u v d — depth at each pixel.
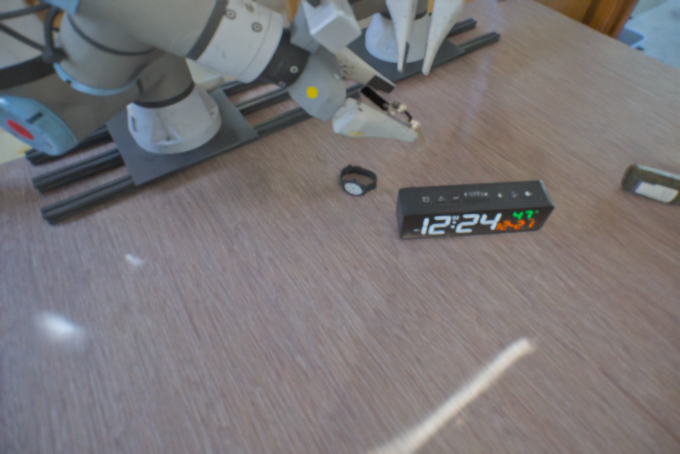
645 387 0.447
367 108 0.345
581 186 0.633
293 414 0.422
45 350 0.460
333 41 0.294
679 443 0.415
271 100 0.736
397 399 0.433
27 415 0.420
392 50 0.790
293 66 0.329
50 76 0.424
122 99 0.500
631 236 0.574
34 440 0.407
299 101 0.339
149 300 0.499
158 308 0.493
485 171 0.650
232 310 0.493
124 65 0.323
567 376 0.452
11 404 0.426
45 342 0.466
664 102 0.774
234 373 0.447
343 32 0.291
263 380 0.443
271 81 0.339
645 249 0.561
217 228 0.570
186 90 0.595
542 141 0.698
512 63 0.850
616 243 0.566
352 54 0.414
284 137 0.693
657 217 0.597
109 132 0.673
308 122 0.718
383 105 0.414
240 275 0.524
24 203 0.592
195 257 0.539
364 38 0.856
